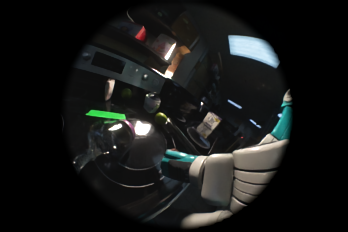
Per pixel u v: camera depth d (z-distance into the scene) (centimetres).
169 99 61.0
